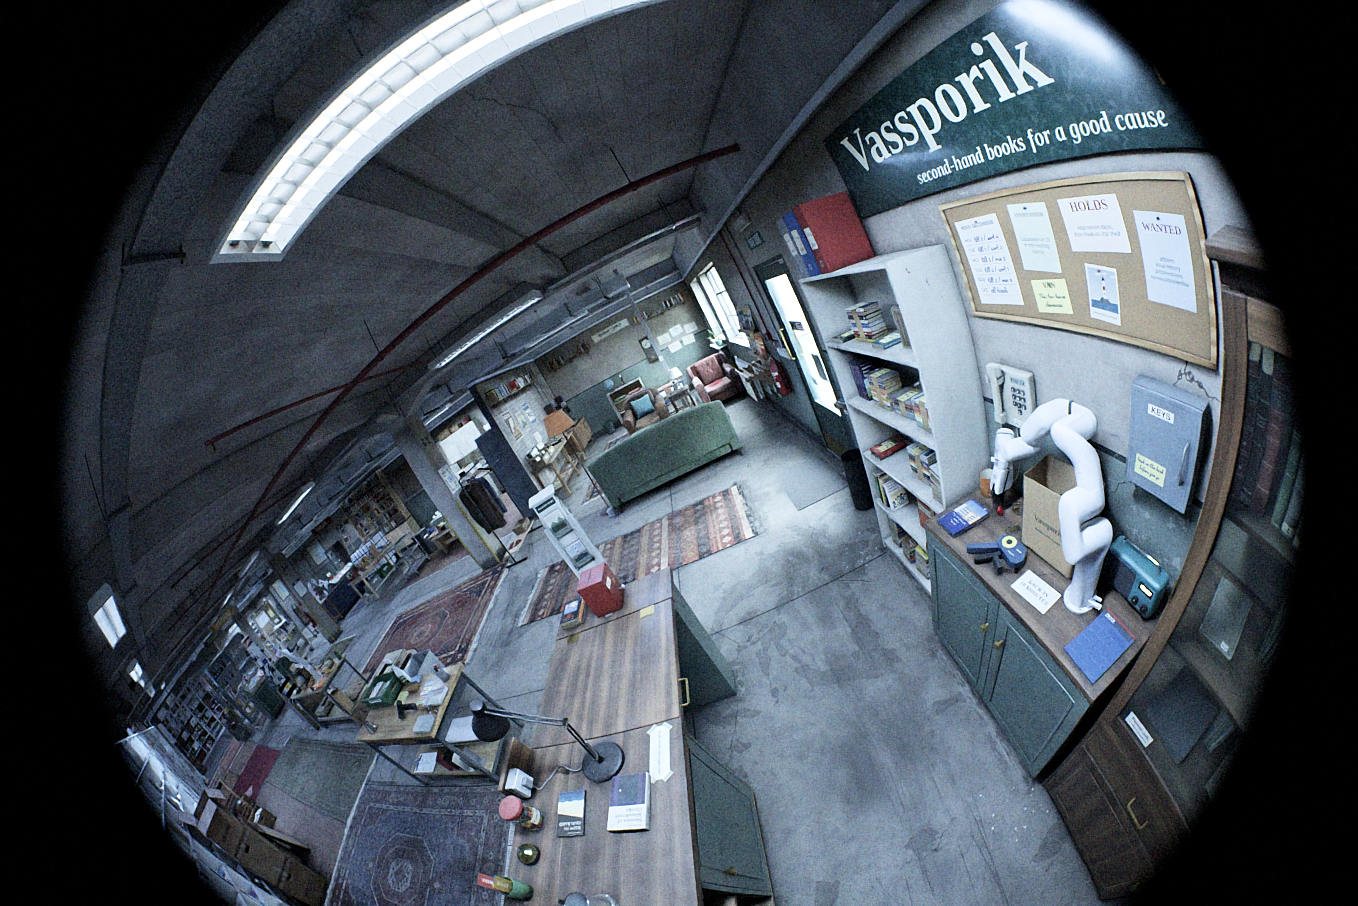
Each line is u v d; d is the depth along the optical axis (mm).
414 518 10985
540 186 2142
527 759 1170
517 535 6024
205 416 1194
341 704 3129
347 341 2394
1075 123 251
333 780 2298
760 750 1722
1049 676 698
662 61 1191
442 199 1499
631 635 1659
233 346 1069
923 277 1085
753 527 3613
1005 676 989
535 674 3080
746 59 1200
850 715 1658
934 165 806
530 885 673
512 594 4675
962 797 957
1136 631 491
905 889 723
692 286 8379
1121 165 215
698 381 7415
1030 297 766
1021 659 864
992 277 887
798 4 635
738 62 1273
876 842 996
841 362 2064
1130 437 517
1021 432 901
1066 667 612
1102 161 260
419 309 2999
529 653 3399
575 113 1429
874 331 1622
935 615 1618
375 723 1960
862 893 801
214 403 1221
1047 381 859
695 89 1586
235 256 365
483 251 2056
